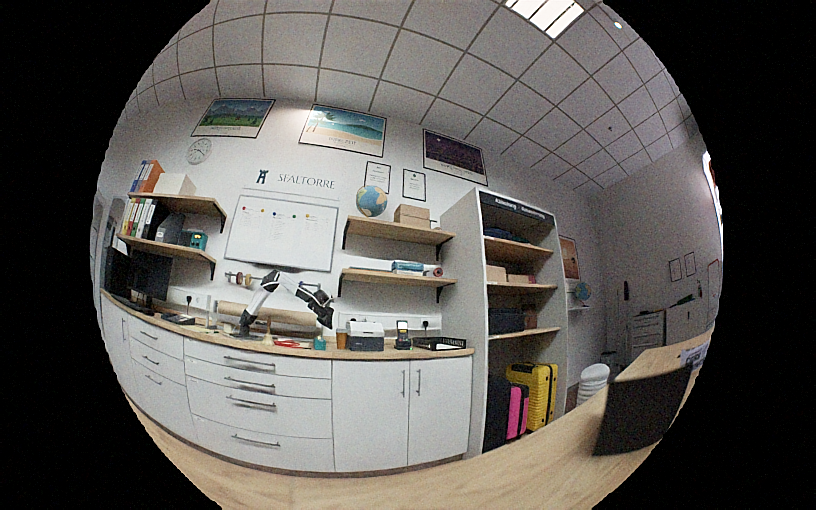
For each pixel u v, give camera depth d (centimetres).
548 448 17.2
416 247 201.3
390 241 194.3
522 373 169.2
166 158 132.1
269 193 167.6
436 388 128.7
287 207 169.2
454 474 16.0
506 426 130.3
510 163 288.4
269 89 180.0
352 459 98.2
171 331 81.0
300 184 178.0
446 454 116.5
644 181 237.6
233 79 152.9
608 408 13.2
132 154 107.0
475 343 143.4
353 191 194.7
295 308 153.7
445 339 179.7
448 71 175.3
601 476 7.1
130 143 103.3
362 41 144.6
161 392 62.9
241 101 175.7
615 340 268.1
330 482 13.6
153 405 53.1
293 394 100.6
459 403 130.5
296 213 170.8
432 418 121.9
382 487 13.9
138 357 60.4
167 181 110.9
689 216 149.4
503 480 13.4
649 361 32.1
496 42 137.2
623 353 245.5
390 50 155.1
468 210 173.1
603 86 142.4
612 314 286.1
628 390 12.1
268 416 91.1
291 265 155.5
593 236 335.6
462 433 124.6
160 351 73.0
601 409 21.9
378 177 206.5
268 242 157.2
